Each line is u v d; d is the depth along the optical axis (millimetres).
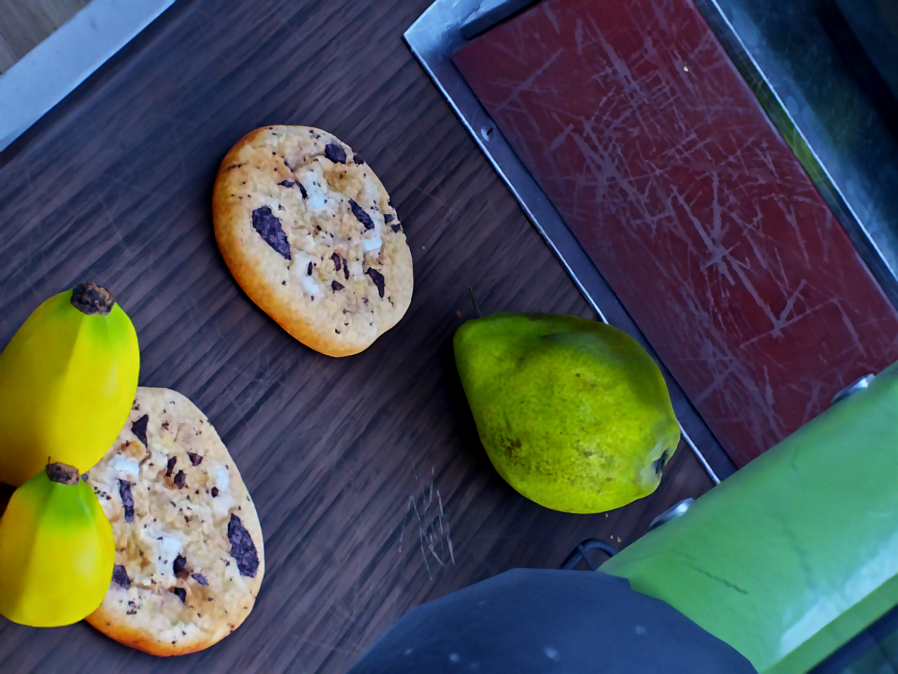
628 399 800
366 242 809
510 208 904
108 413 603
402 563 793
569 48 874
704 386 937
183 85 790
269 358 778
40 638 670
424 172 872
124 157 759
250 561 718
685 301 917
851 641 82
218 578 706
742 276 899
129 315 737
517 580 84
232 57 814
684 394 945
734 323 913
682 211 894
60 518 595
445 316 853
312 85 841
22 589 605
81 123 749
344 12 868
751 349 916
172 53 792
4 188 716
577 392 798
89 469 685
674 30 851
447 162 884
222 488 722
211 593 703
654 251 910
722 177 877
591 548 872
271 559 748
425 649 81
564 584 83
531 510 853
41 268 717
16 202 718
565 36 872
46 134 738
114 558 680
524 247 903
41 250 719
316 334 784
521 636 80
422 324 842
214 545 711
